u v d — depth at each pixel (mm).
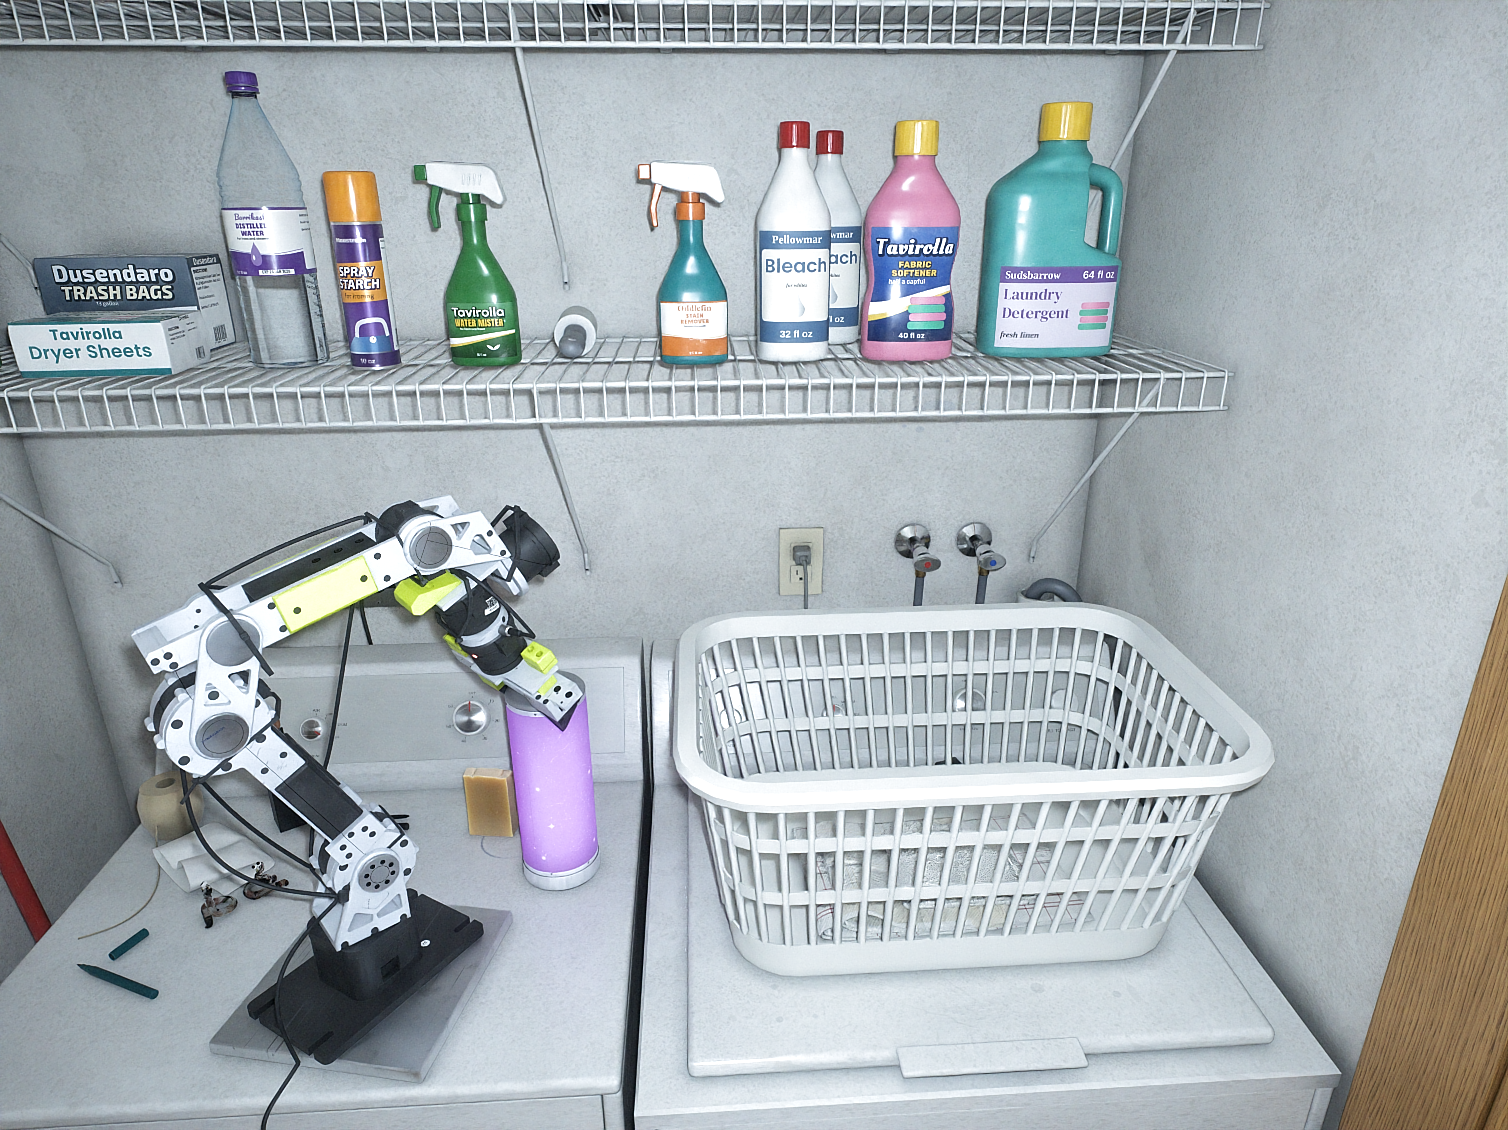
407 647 1432
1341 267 916
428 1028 961
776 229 1102
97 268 1200
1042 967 1024
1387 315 857
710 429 1448
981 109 1310
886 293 1133
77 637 1499
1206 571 1176
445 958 1036
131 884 1187
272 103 1252
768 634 1229
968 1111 916
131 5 1007
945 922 1065
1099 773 889
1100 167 1131
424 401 1406
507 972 1050
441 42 976
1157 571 1302
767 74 1277
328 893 940
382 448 1427
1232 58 1089
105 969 1057
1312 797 982
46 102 1236
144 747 1583
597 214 1327
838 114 1301
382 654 1410
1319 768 970
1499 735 726
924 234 1103
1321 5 935
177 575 1478
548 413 1424
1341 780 937
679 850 1244
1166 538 1274
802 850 917
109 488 1423
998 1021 958
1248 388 1076
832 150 1218
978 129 1319
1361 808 909
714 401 1433
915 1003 980
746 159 1314
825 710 1375
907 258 1114
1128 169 1351
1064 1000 982
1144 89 1301
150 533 1452
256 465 1424
